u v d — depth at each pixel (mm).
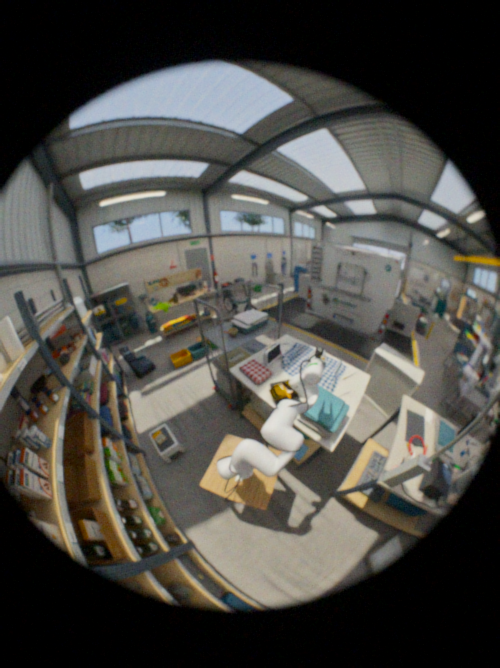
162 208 3540
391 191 2460
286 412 476
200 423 1797
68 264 1833
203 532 666
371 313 2835
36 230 669
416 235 4068
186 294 3875
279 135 1395
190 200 3908
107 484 471
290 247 7753
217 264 5583
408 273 5636
